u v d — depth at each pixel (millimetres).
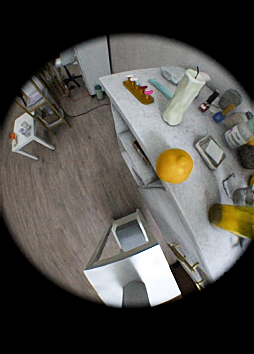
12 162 928
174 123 199
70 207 868
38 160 962
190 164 110
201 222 160
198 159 192
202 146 192
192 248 213
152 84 245
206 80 177
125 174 983
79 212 863
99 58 750
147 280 238
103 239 464
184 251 308
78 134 1070
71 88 1283
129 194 937
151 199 468
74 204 878
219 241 150
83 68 780
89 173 964
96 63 792
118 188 945
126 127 591
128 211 896
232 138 179
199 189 176
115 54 687
